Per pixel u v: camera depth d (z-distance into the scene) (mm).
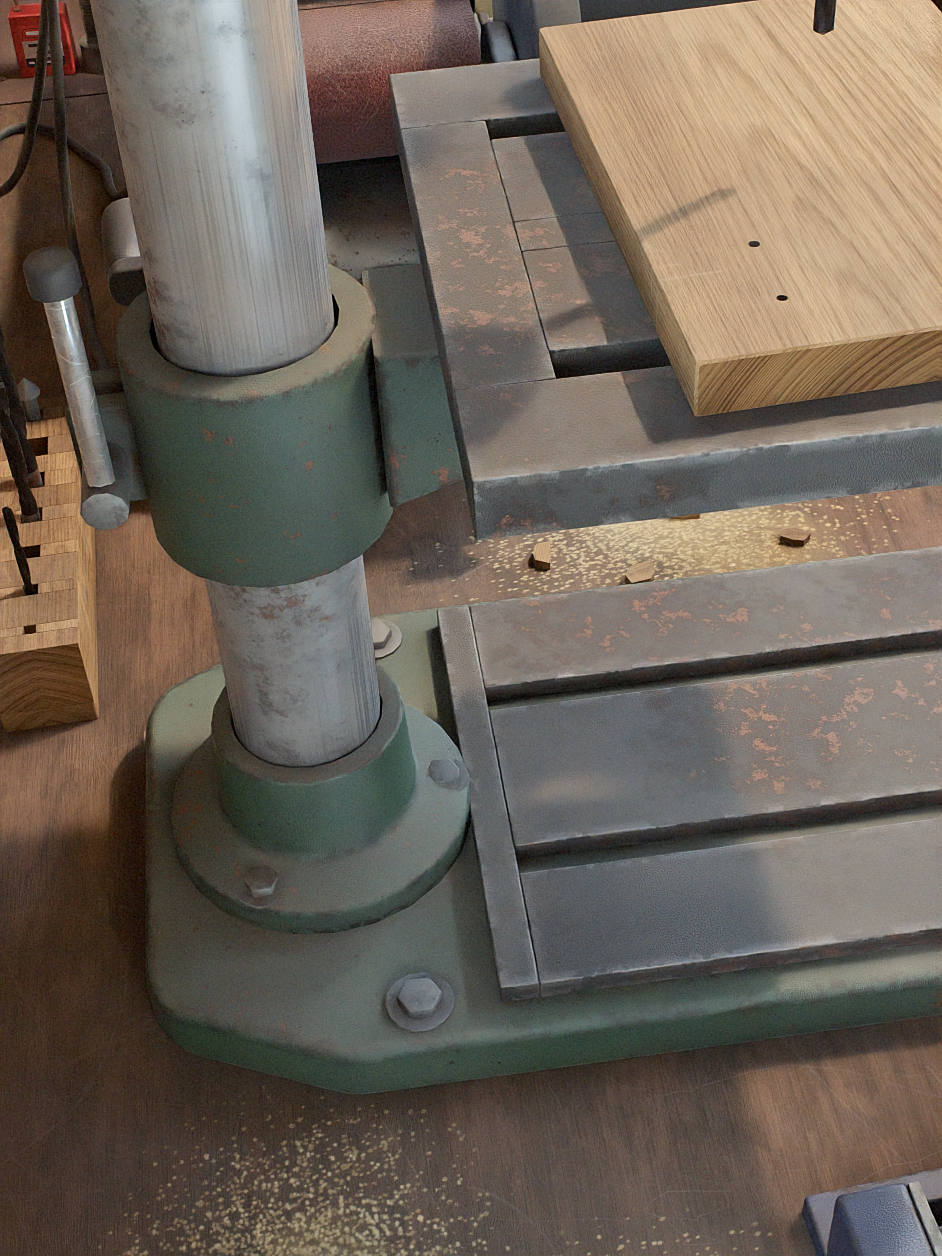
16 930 765
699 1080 696
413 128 640
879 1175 664
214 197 531
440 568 916
